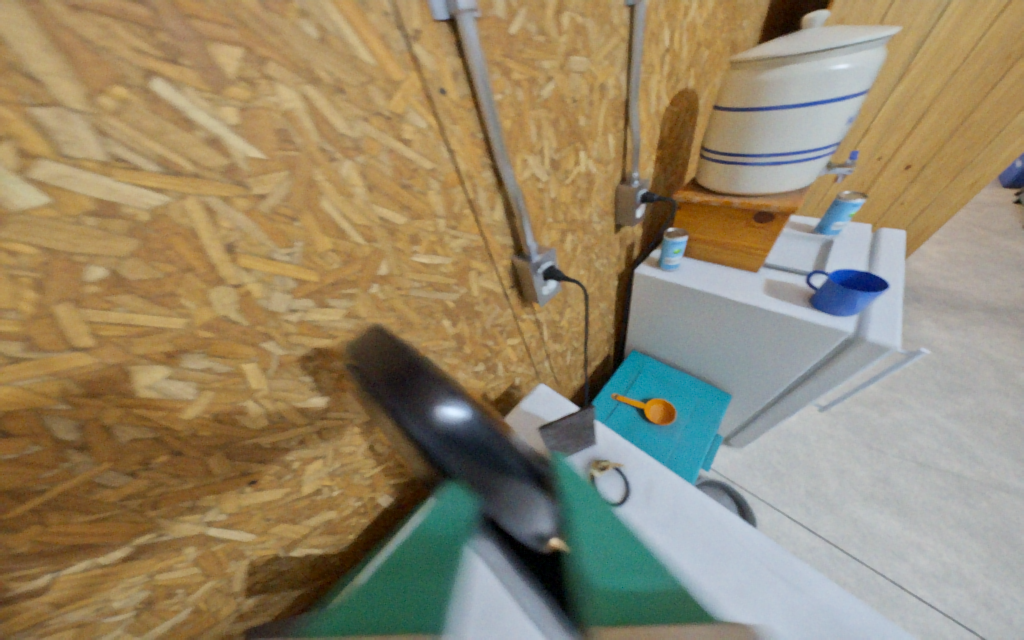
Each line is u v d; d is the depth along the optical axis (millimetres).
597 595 54
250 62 174
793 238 727
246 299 220
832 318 528
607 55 404
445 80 260
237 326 223
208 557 282
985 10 688
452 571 59
